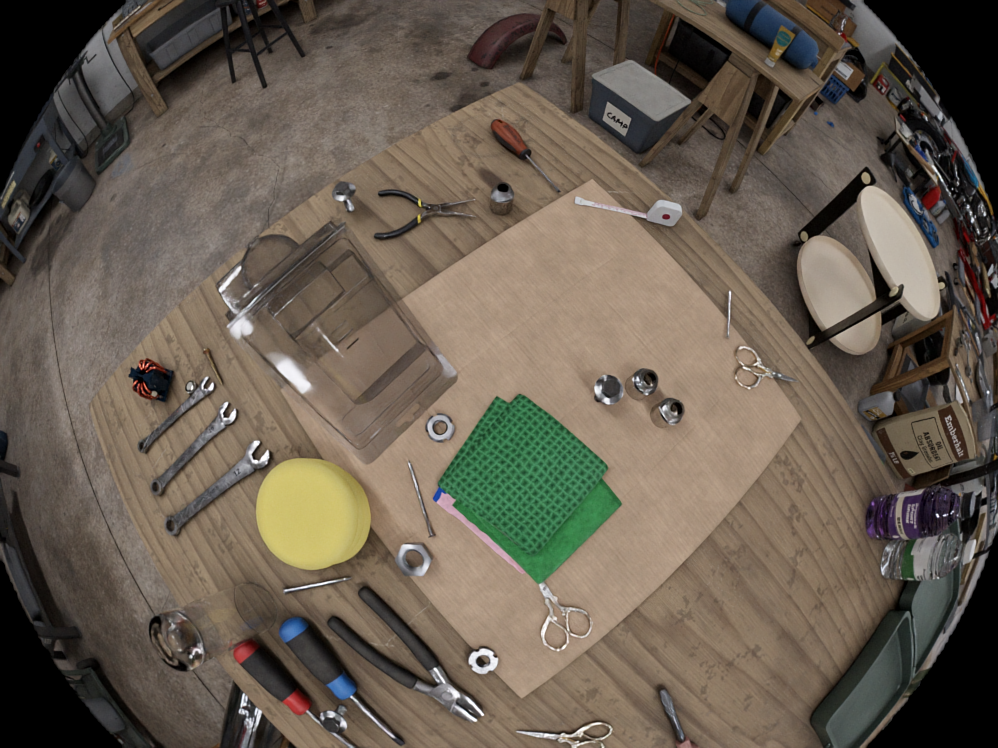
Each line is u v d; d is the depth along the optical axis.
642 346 0.447
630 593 0.378
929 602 0.346
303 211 0.480
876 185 1.804
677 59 1.703
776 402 0.439
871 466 0.427
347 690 0.321
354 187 0.448
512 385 0.429
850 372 1.409
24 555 0.927
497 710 0.343
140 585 1.051
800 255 1.363
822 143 1.829
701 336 0.455
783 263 1.523
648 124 1.431
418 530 0.387
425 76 1.705
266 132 1.585
